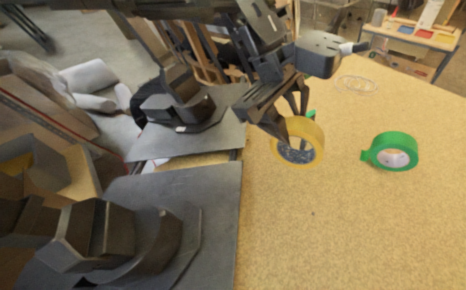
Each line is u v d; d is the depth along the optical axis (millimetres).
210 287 319
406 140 426
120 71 2680
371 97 741
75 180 1258
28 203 197
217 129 584
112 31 3854
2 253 717
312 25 4058
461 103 711
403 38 1303
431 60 2872
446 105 703
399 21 1485
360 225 411
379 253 374
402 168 473
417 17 2456
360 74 866
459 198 452
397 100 726
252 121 198
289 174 501
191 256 343
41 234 198
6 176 893
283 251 377
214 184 453
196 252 353
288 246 383
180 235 366
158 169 513
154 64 2826
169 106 583
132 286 314
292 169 511
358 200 450
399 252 375
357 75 843
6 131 1341
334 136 596
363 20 4287
